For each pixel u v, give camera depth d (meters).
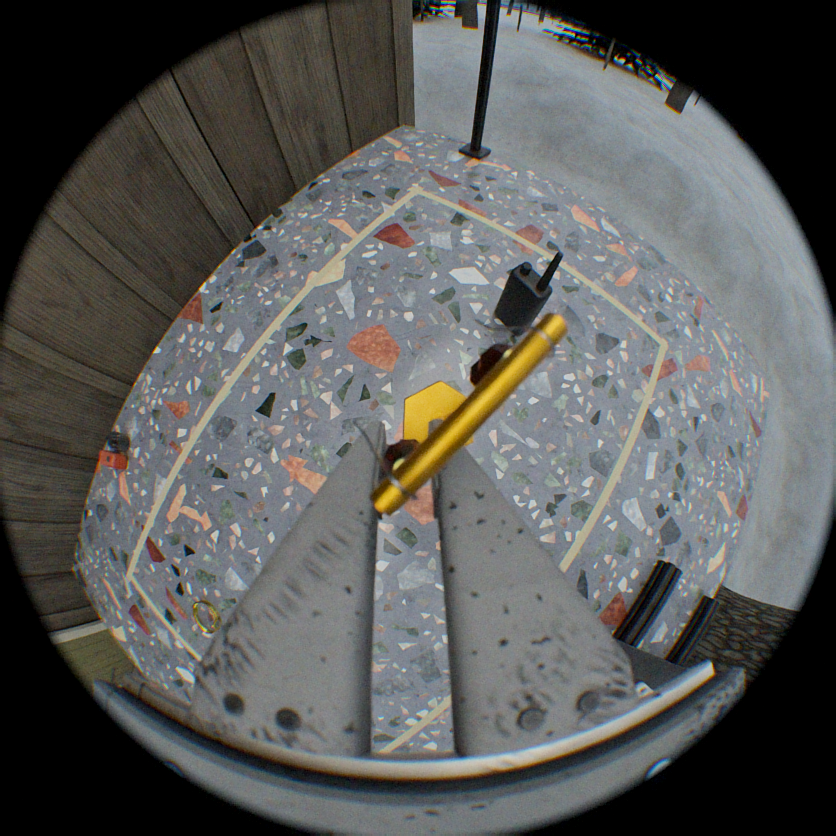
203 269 0.626
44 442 0.335
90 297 0.352
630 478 0.418
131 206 0.322
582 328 0.469
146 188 0.325
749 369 0.457
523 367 0.055
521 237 0.508
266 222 0.529
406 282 0.486
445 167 0.556
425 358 0.459
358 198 0.534
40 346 0.258
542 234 0.511
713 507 0.400
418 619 0.384
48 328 0.268
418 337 0.466
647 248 0.515
